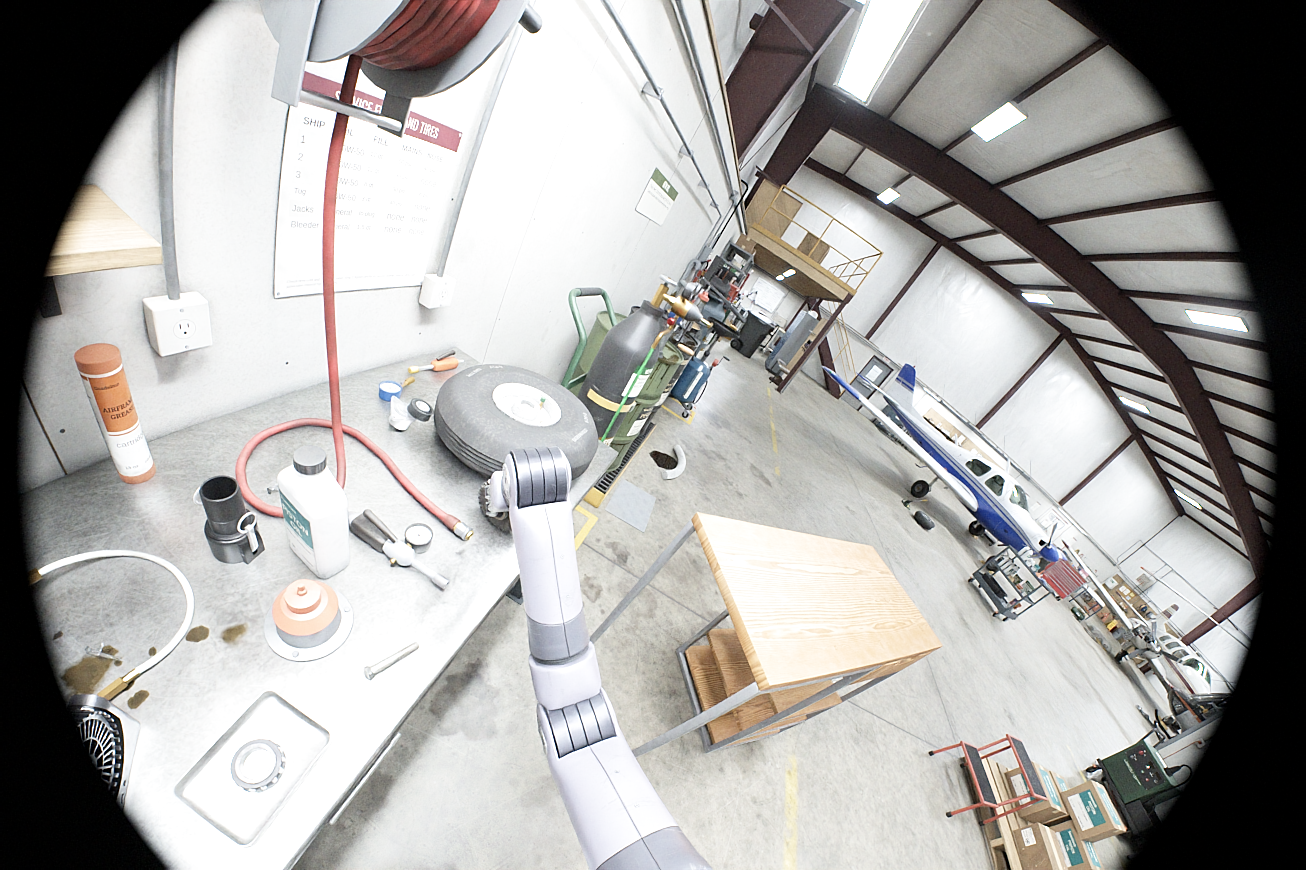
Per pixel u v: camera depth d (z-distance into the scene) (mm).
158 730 266
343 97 332
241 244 468
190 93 284
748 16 2870
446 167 746
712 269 3839
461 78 354
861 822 1469
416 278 885
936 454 8558
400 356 1008
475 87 664
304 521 434
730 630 1768
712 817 1256
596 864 234
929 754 2016
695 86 1482
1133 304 6510
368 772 417
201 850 220
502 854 898
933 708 2416
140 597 335
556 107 909
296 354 689
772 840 1263
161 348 402
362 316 803
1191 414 6811
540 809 1047
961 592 4725
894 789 1699
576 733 363
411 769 960
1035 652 4587
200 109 306
